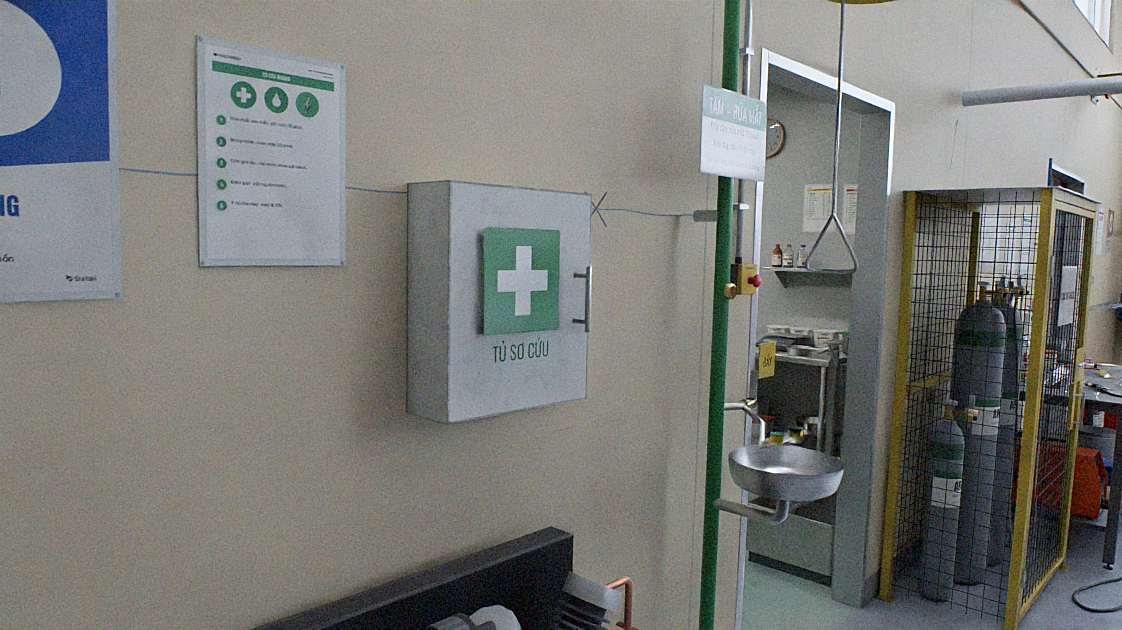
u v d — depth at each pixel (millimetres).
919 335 3542
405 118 1425
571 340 1614
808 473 2042
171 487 1172
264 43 1220
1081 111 5890
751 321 2398
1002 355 3418
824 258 5559
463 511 1607
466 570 1463
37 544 1044
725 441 2351
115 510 1115
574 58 1737
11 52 973
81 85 1035
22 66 983
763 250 5897
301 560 1343
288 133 1258
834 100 2893
